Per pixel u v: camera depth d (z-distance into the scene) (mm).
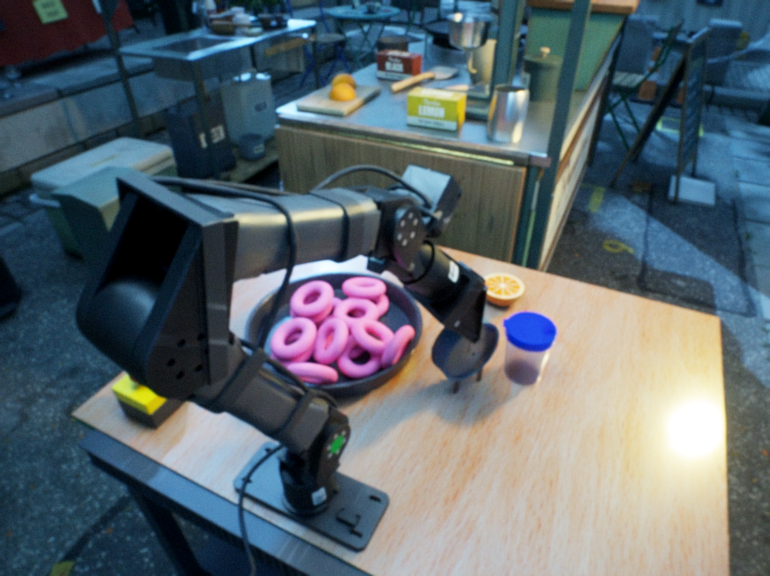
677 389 754
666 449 669
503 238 1197
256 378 412
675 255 2461
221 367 347
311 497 570
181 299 300
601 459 658
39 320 2061
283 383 458
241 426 700
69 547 1314
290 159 1342
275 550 566
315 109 1321
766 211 2839
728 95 4395
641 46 4629
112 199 883
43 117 3073
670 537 573
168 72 2573
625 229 2663
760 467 1509
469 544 569
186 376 325
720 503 606
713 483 628
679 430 694
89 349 1924
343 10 4084
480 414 718
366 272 1001
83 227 928
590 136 2338
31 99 2975
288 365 761
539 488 625
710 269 2364
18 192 3029
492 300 892
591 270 2356
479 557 557
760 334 1995
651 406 729
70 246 2391
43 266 2381
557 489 623
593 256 2452
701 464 650
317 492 569
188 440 681
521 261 1280
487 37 1220
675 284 2268
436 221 530
